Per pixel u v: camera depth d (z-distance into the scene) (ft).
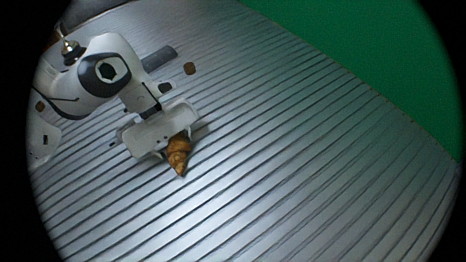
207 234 1.434
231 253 1.356
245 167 1.705
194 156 1.786
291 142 1.817
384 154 1.700
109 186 1.660
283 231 1.419
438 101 1.555
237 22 3.029
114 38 1.207
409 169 1.606
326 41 2.362
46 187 1.661
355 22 1.901
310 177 1.669
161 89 1.456
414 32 1.451
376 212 1.441
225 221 1.477
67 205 1.570
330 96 2.097
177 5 3.537
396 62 1.753
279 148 1.789
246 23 3.006
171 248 1.384
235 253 1.358
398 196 1.501
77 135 2.013
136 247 1.417
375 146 1.749
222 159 1.757
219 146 1.830
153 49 2.775
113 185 1.665
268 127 1.918
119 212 1.557
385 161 1.664
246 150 1.794
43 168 1.779
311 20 2.375
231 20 3.069
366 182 1.576
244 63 2.455
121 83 1.170
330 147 1.813
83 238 1.416
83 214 1.525
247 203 1.541
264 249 1.360
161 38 2.903
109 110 2.154
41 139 1.726
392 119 1.901
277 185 1.647
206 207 1.539
